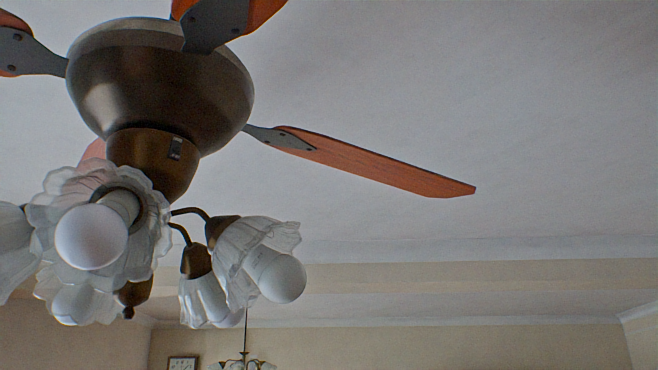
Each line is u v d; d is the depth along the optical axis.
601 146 1.505
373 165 0.912
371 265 2.416
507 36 1.053
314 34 1.045
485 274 2.363
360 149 0.835
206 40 0.598
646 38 1.060
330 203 1.928
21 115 1.335
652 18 1.005
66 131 1.414
